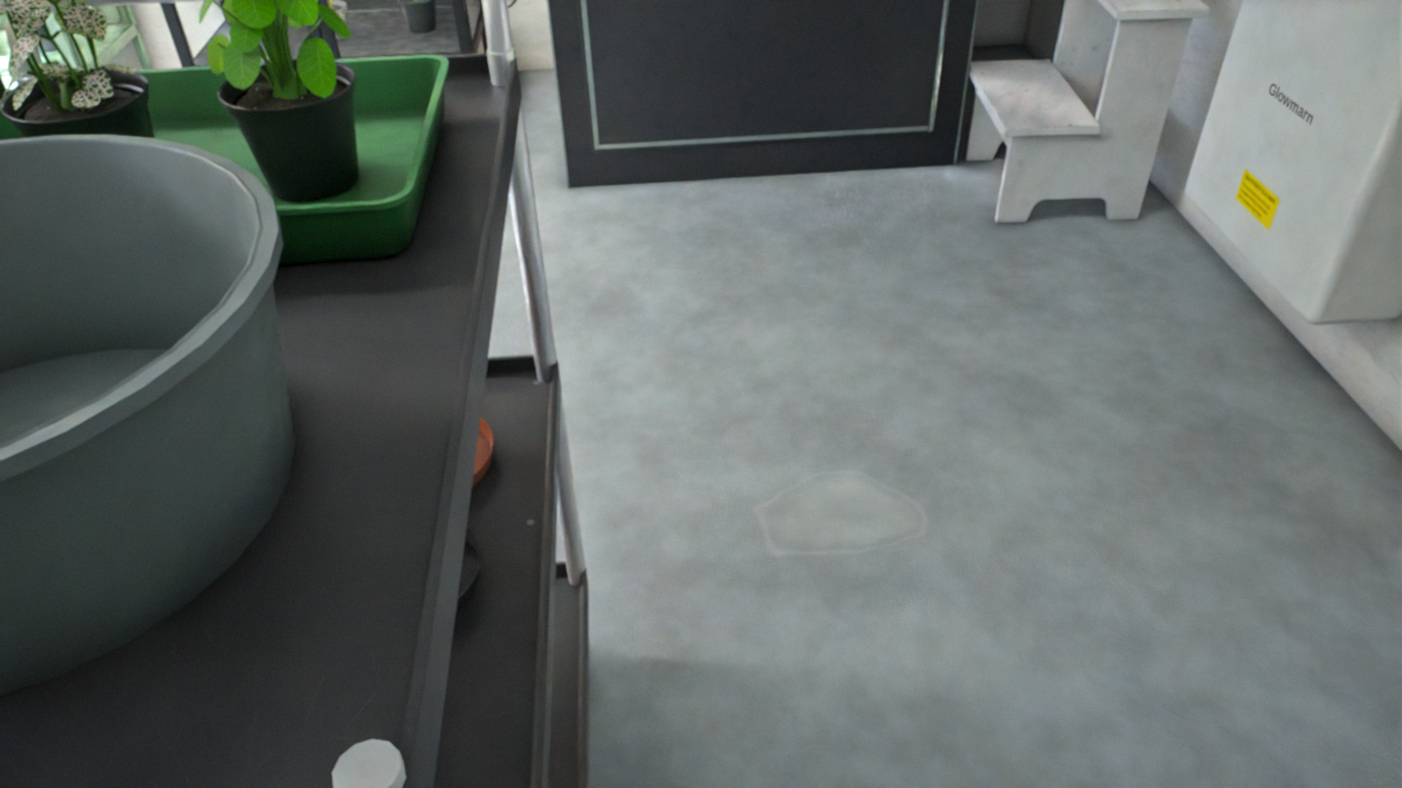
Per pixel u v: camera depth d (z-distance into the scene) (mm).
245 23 676
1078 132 2258
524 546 972
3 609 405
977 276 2248
